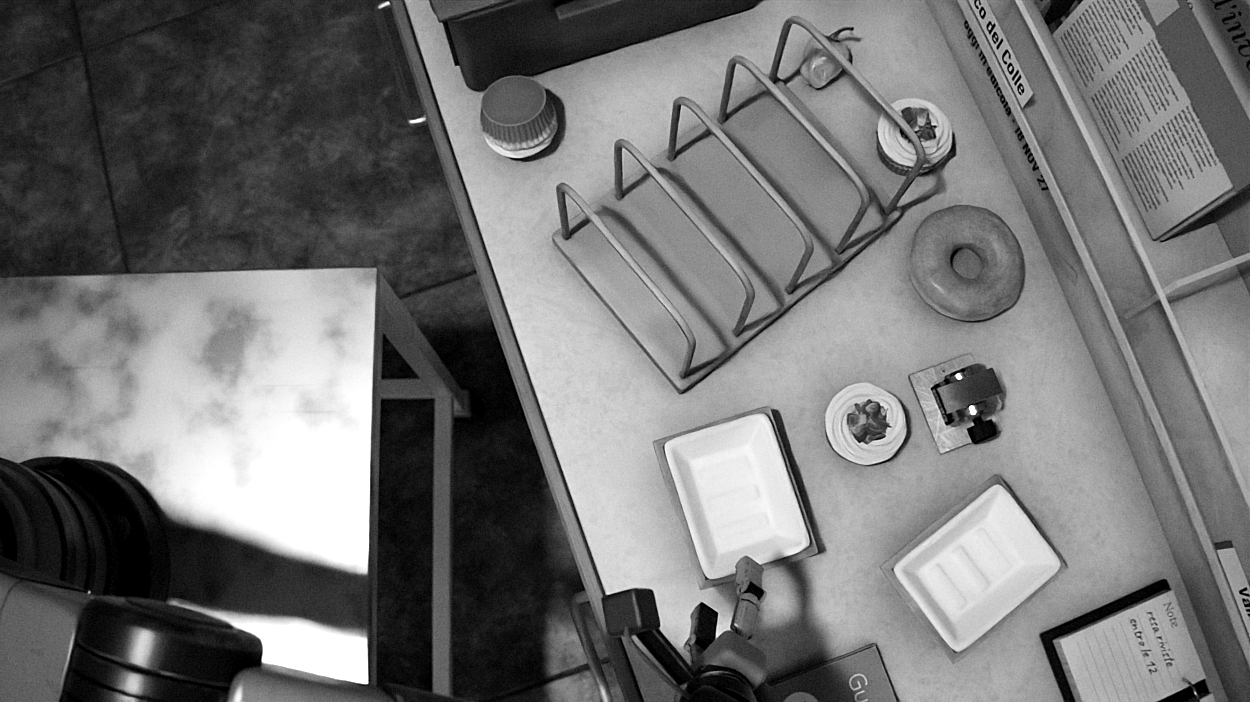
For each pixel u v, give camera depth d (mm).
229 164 1821
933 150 950
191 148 1828
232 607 977
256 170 1819
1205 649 899
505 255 973
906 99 973
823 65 988
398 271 1781
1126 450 940
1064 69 739
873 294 970
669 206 966
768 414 905
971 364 953
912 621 903
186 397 1022
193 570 984
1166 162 672
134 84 1855
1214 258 708
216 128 1837
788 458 934
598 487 926
